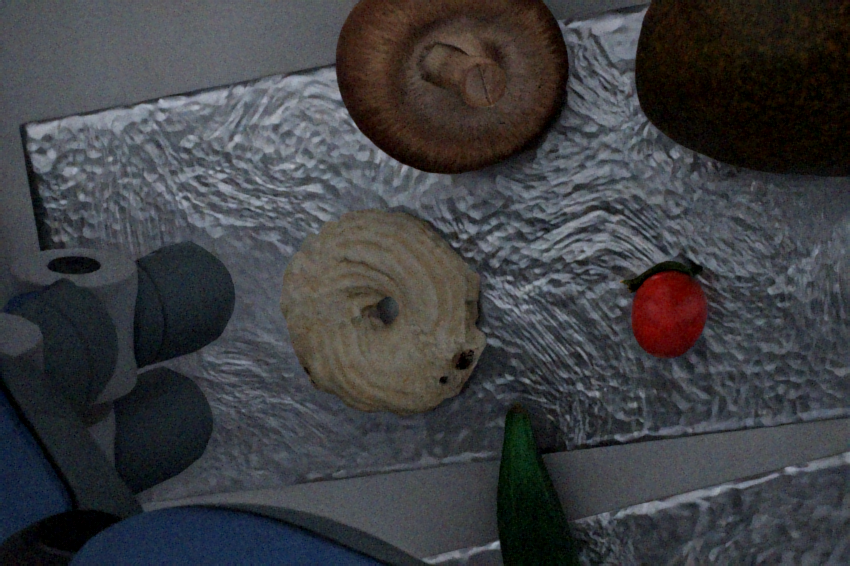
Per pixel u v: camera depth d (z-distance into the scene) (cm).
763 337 39.8
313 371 41.7
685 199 40.0
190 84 43.0
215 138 42.9
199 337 29.6
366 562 16.1
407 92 37.4
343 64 37.0
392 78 36.9
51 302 25.9
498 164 41.1
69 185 44.1
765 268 39.6
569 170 40.6
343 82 37.1
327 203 42.3
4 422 21.1
